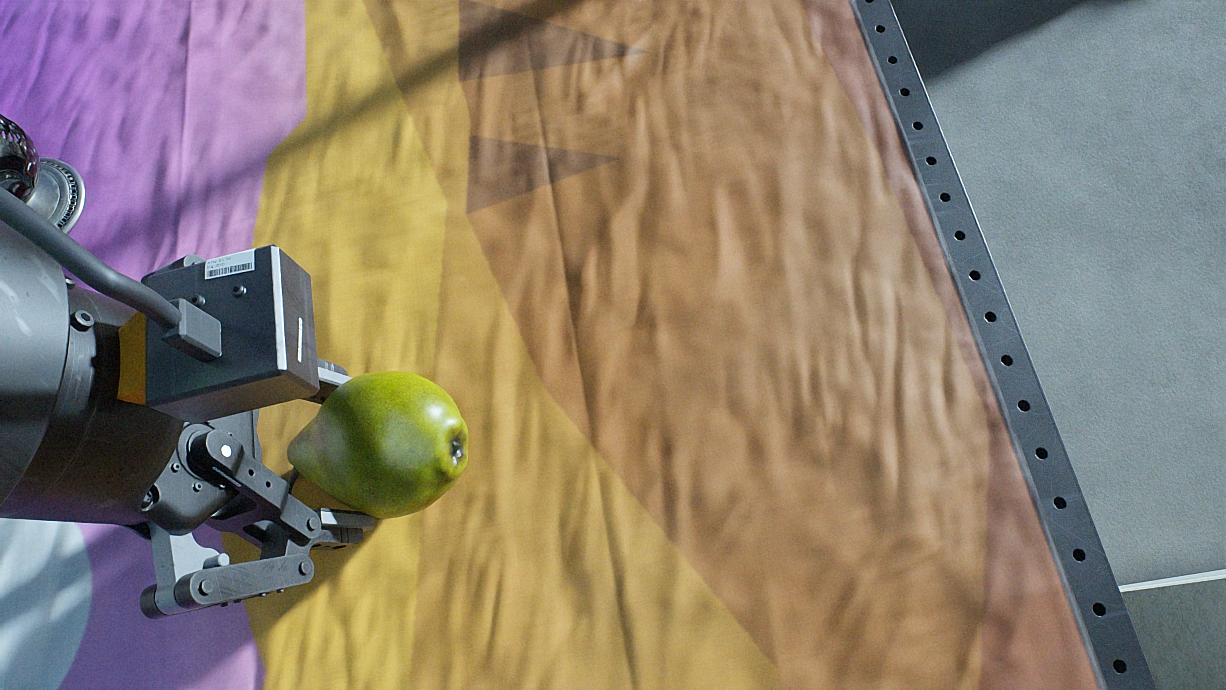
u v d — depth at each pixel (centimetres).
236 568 27.8
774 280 42.5
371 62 48.4
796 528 37.6
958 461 38.7
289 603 36.5
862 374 40.5
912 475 38.5
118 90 47.8
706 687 35.0
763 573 36.8
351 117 46.8
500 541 37.5
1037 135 143.4
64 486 22.5
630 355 41.0
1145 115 145.0
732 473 38.6
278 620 36.2
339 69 48.2
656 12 49.7
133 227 44.2
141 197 44.9
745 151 45.7
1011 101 146.3
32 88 48.0
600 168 45.3
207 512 27.7
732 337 41.3
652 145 45.9
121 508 24.8
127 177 45.4
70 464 22.2
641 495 38.2
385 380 34.5
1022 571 36.7
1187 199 138.1
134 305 18.7
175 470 26.8
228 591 27.2
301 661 35.5
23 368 19.4
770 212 44.1
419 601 36.5
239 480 28.6
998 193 138.8
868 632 35.8
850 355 40.9
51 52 49.0
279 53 48.8
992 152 142.1
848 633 35.8
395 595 36.6
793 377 40.4
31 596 36.6
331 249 43.5
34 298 20.1
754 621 36.0
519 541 37.5
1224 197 138.2
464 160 45.6
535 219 44.1
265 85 47.8
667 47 48.6
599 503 38.1
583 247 43.4
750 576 36.8
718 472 38.6
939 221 43.9
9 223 17.4
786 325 41.5
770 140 45.9
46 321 20.2
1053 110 145.5
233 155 45.9
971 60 150.0
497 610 36.3
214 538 37.6
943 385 40.2
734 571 36.8
